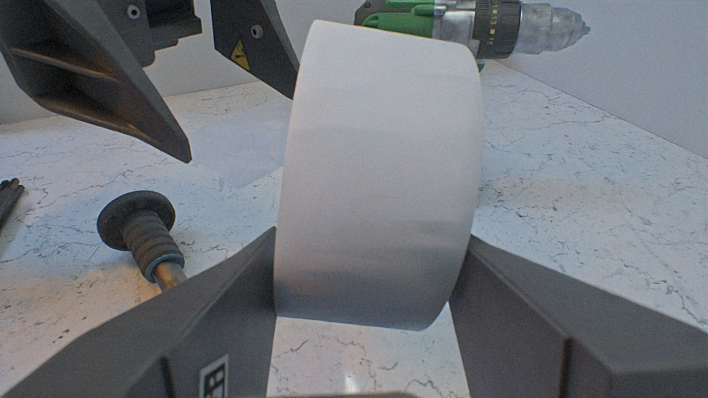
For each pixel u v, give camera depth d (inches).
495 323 3.11
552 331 2.26
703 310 12.38
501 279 2.94
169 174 20.94
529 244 15.26
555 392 2.26
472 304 3.63
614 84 23.67
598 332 2.13
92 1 4.81
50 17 5.42
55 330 12.97
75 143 24.68
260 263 3.90
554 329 2.24
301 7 30.24
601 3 23.17
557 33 12.67
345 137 3.40
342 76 3.58
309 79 3.51
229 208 18.16
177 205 18.56
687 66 19.49
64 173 21.61
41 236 17.12
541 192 18.01
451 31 12.99
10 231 17.52
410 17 13.09
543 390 2.40
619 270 13.94
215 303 2.81
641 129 22.56
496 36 12.80
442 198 3.46
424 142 3.46
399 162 3.42
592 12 23.90
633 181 18.37
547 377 2.34
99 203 19.02
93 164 22.28
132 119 5.71
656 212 16.45
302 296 3.94
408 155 3.43
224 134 24.57
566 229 15.86
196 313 2.61
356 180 3.40
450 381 10.95
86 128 26.51
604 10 23.10
